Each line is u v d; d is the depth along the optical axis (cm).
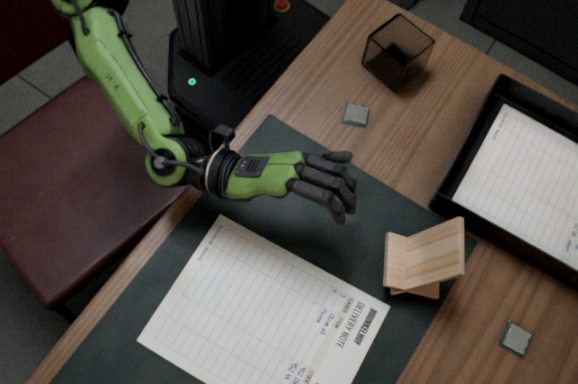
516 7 178.2
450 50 98.7
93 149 118.6
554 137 91.3
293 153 70.1
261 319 78.4
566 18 169.6
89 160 117.5
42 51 109.9
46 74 183.0
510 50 193.8
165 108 75.8
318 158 70.1
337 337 77.7
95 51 75.2
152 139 74.2
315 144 89.8
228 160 72.4
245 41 158.1
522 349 77.4
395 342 77.7
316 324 78.3
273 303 79.3
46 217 112.1
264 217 84.5
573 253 83.2
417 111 93.3
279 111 92.3
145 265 80.9
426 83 95.6
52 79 182.2
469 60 98.0
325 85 94.7
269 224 84.1
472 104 94.3
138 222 112.4
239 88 153.1
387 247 78.4
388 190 87.0
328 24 100.0
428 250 75.3
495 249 84.0
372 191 86.9
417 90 95.0
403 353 77.2
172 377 74.8
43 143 118.8
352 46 98.2
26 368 145.3
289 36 160.9
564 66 185.5
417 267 76.3
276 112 92.2
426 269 74.5
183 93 151.9
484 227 81.6
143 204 114.0
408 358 76.9
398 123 92.2
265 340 77.2
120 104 75.2
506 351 77.8
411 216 85.4
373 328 78.4
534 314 80.1
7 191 114.0
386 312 79.3
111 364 75.1
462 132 92.0
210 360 75.8
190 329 77.4
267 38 160.3
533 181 87.9
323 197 67.4
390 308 79.7
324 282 80.8
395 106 93.5
